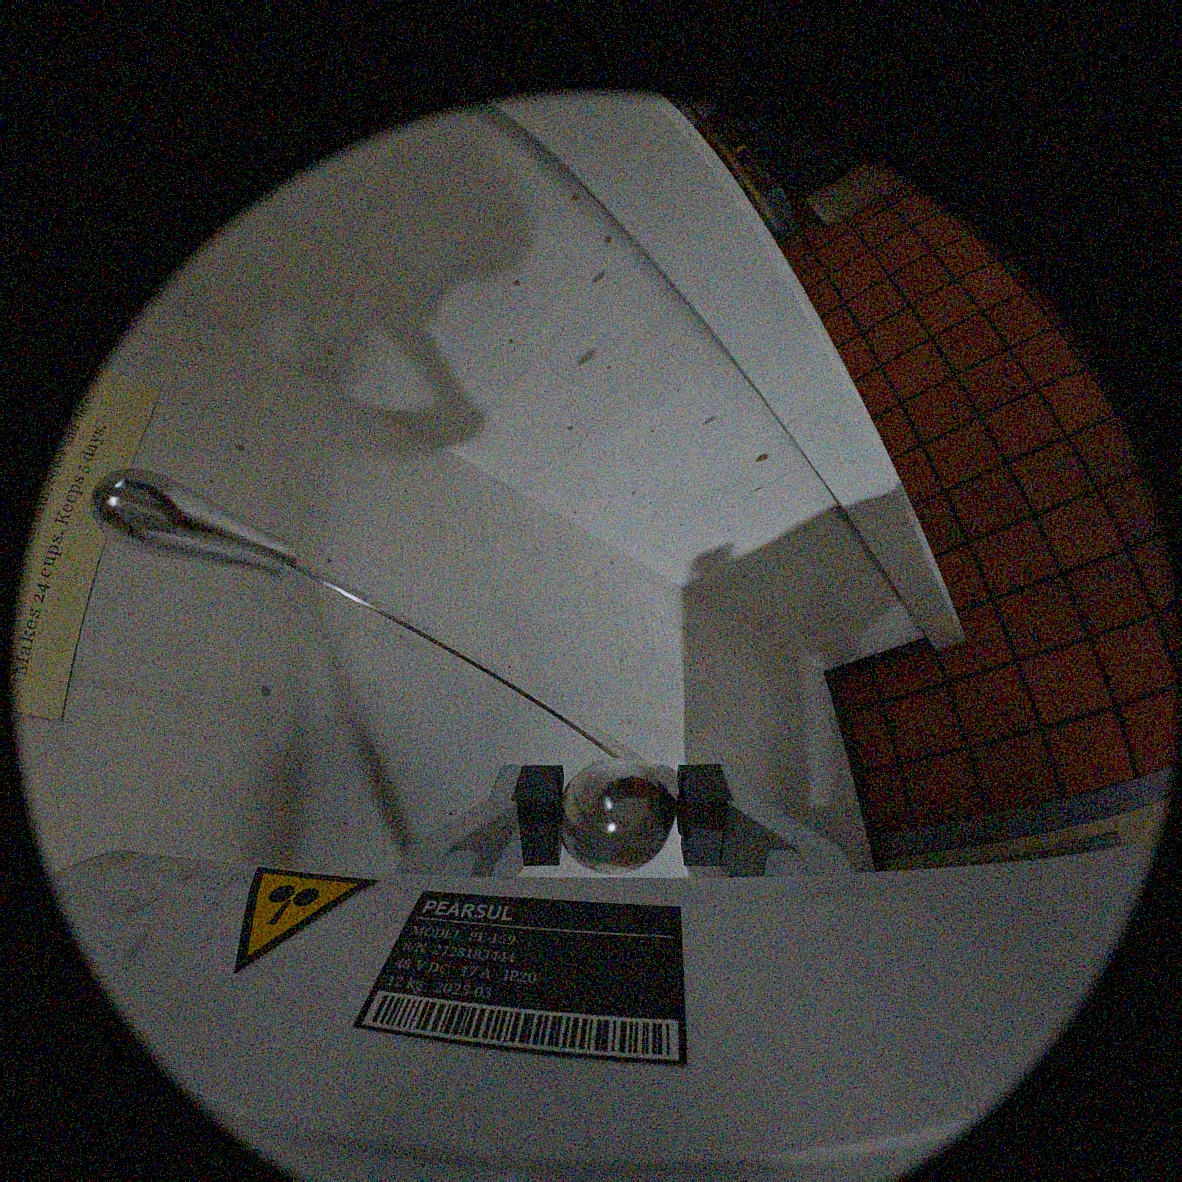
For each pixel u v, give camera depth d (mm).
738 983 56
